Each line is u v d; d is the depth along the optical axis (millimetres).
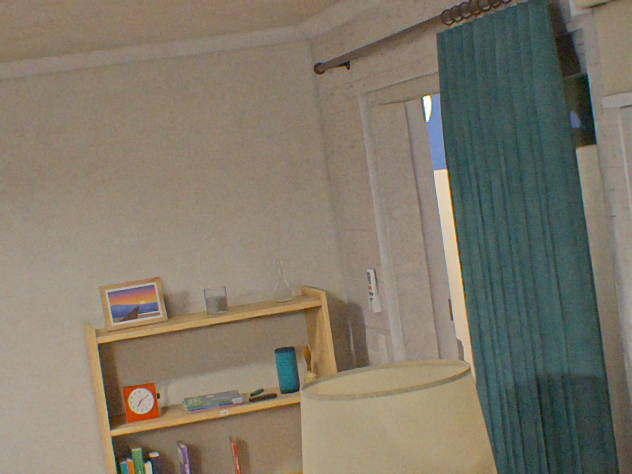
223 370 5312
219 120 5308
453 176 3683
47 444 5191
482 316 3640
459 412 2334
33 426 5177
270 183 5358
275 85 5354
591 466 3136
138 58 5216
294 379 5167
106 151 5214
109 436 4918
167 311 5258
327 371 5155
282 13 4824
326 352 5125
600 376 3102
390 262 4895
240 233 5337
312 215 5399
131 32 4724
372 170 4878
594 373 3113
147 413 5040
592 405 3121
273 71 5350
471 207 3619
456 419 2327
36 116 5152
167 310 5258
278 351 5161
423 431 2294
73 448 5213
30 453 5177
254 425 5345
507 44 3266
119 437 5229
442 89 3669
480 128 3474
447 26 3889
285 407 5371
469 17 3493
